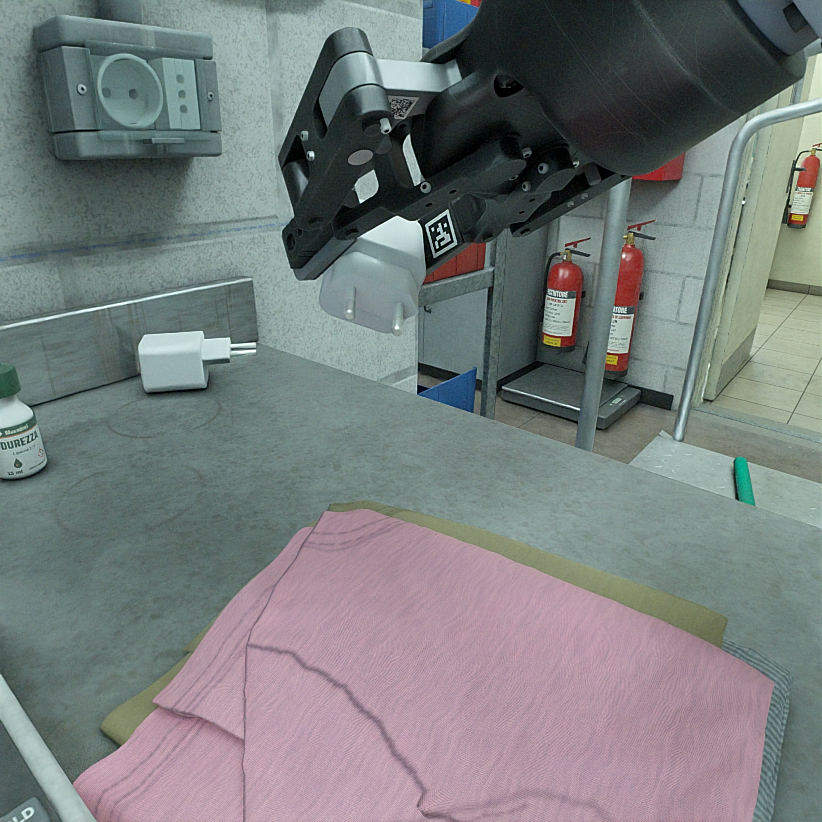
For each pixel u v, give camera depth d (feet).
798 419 8.381
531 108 0.527
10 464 1.002
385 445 1.162
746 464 3.631
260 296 1.789
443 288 3.229
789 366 10.514
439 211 0.837
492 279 3.589
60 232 1.310
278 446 1.154
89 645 0.682
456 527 0.784
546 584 0.633
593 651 0.555
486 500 0.984
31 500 0.965
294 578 0.660
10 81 1.152
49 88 1.171
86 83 1.140
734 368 9.846
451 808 0.440
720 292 7.992
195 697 0.558
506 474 1.063
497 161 0.559
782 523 0.923
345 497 0.988
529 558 0.718
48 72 1.153
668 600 0.643
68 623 0.713
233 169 1.601
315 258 0.738
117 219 1.400
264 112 1.623
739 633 0.708
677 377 8.426
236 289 1.656
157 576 0.798
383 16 1.846
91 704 0.607
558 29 0.427
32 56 1.168
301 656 0.563
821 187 15.222
